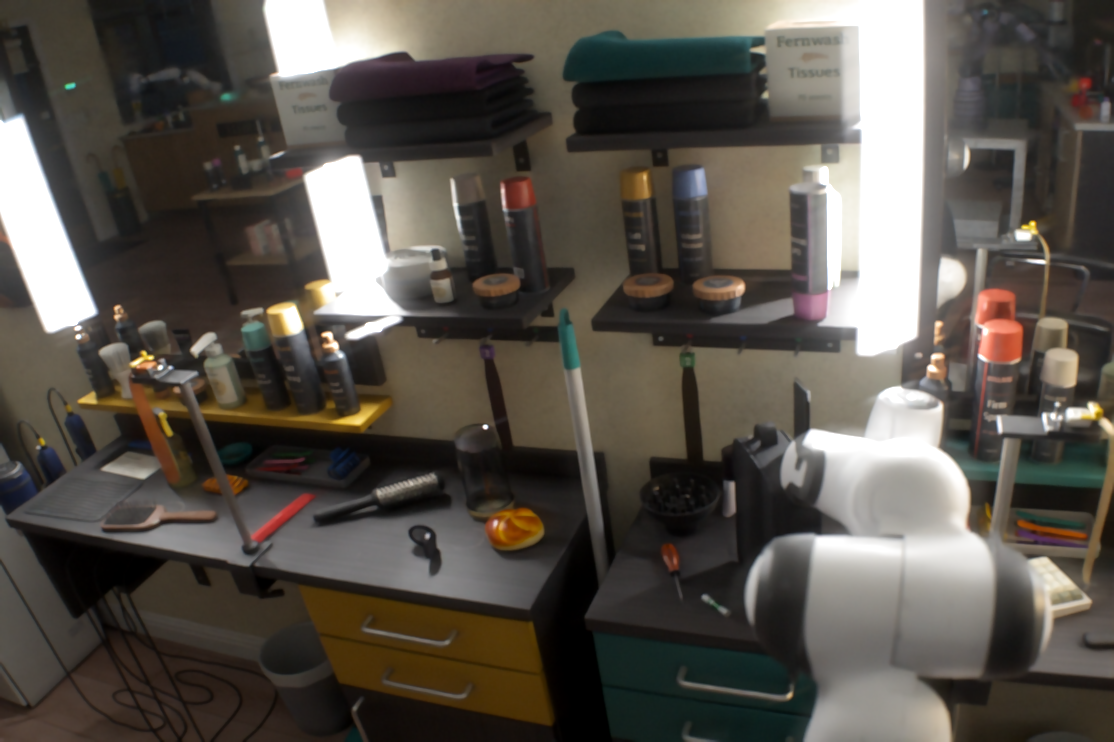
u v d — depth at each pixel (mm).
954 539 642
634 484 1680
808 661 628
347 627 1558
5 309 2034
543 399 1642
